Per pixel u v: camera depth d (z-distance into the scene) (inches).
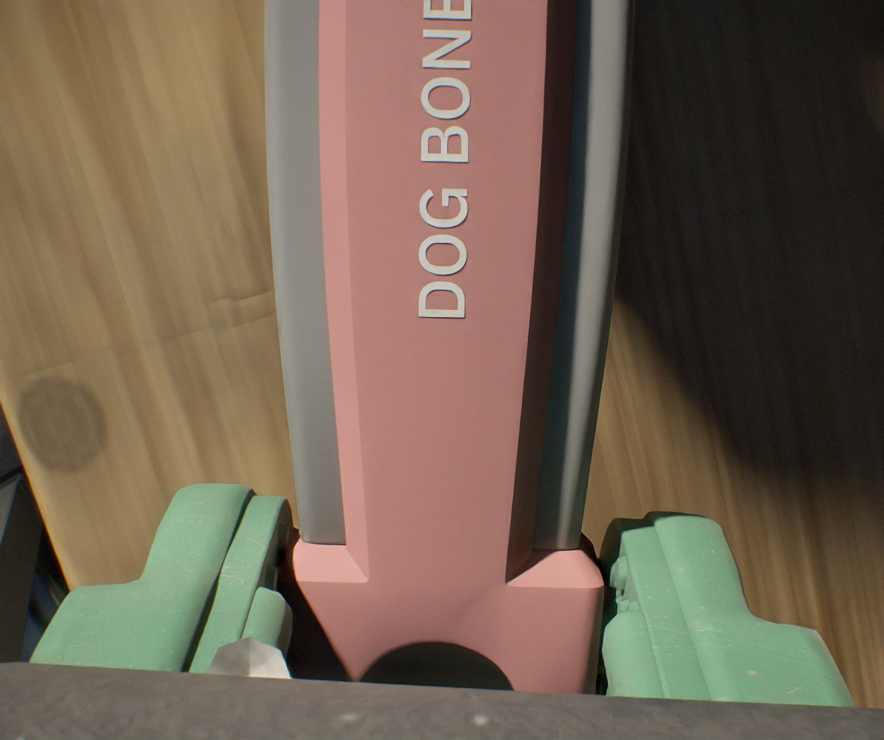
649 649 3.94
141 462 7.81
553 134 4.23
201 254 7.67
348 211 4.23
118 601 3.85
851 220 8.89
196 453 7.90
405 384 4.33
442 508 4.41
